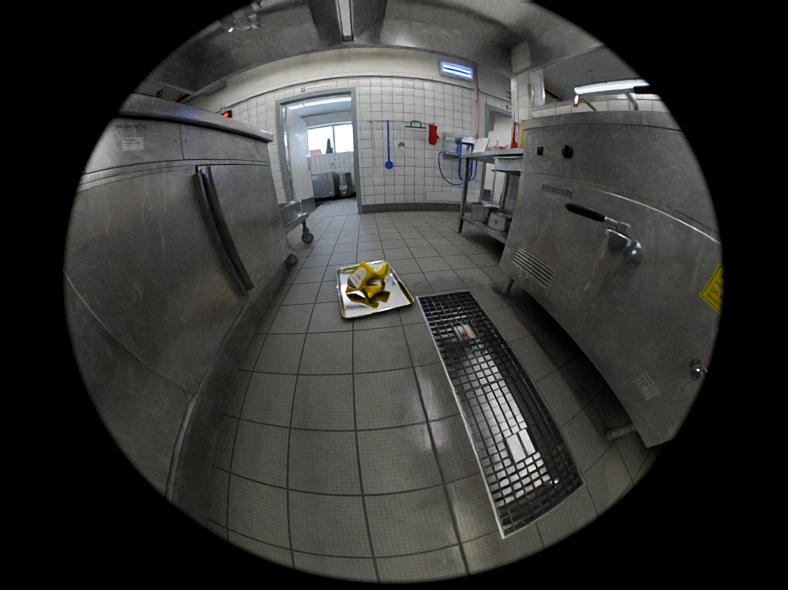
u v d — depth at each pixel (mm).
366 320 716
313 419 358
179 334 219
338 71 1099
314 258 1241
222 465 145
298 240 1633
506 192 1445
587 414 238
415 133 1870
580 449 155
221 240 406
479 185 2447
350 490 190
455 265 1105
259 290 633
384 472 241
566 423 249
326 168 4464
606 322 258
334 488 189
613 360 212
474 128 1831
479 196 2570
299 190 2405
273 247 778
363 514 132
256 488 130
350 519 116
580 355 439
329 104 2793
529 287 594
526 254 589
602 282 195
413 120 1690
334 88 1278
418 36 437
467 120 1747
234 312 457
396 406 411
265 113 1274
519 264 637
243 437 251
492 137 3322
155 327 155
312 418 361
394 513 138
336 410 392
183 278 257
